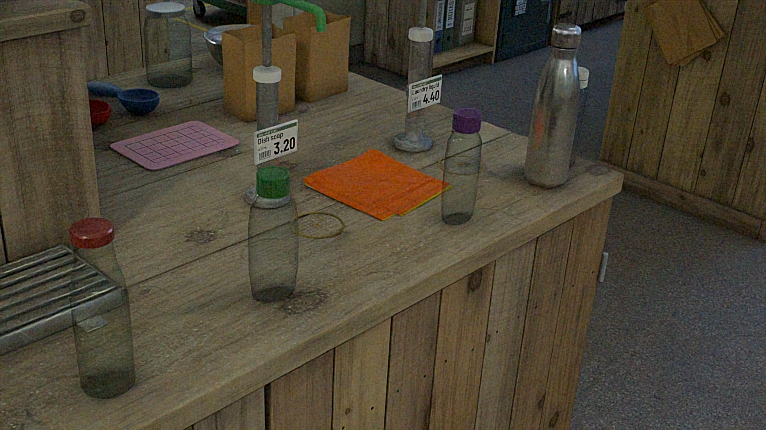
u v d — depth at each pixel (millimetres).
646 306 2836
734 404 2428
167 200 1357
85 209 1203
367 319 1137
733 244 3226
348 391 1180
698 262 3099
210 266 1197
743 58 3116
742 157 3227
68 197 1178
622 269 3032
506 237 1315
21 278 1105
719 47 3162
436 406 1361
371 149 1520
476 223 1341
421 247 1269
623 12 5828
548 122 1399
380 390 1235
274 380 1061
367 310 1130
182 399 957
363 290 1163
